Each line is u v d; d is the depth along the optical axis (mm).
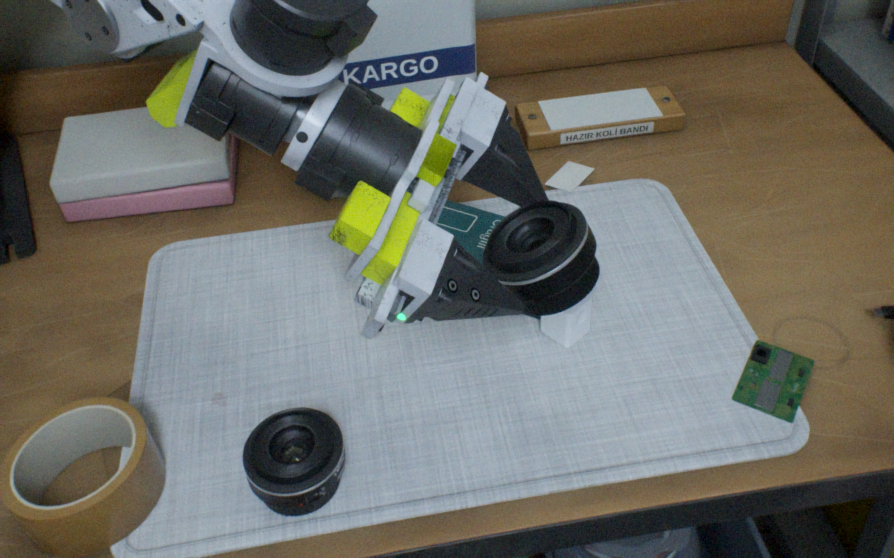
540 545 628
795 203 869
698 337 736
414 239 491
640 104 971
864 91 1014
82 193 861
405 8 794
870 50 1062
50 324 781
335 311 773
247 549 611
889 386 698
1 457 678
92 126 919
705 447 655
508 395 697
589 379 706
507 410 686
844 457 651
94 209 878
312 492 604
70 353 754
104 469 665
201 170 872
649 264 804
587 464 647
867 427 670
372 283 505
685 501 627
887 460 648
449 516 624
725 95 1019
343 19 436
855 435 665
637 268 801
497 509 626
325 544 611
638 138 961
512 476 642
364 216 479
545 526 616
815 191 881
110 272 829
